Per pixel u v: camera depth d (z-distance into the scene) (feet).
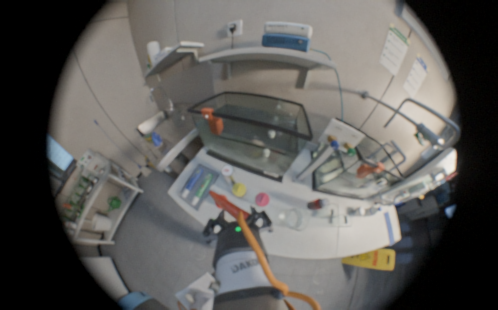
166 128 1.694
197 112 0.946
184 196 1.092
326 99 1.124
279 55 0.644
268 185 1.402
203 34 0.769
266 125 0.764
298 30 0.375
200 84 1.691
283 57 0.701
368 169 0.590
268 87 1.396
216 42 0.909
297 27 0.354
